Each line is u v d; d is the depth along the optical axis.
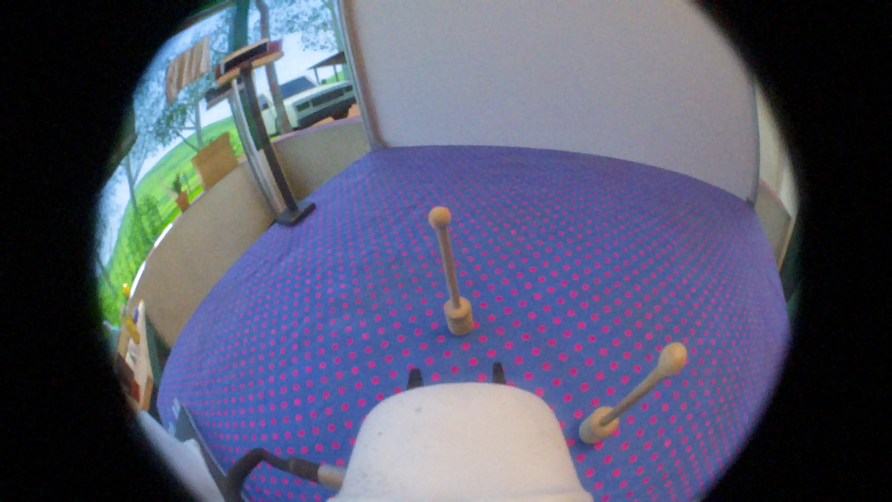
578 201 0.331
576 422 0.141
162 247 0.581
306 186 1.164
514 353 0.192
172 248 0.643
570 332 0.196
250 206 1.031
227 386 0.183
